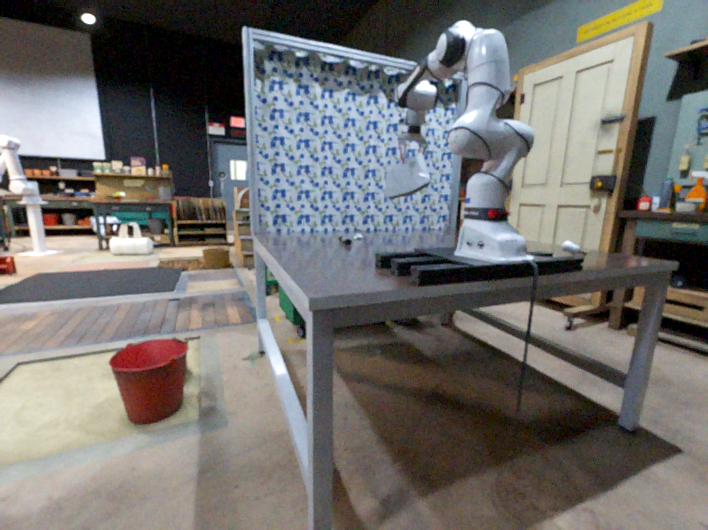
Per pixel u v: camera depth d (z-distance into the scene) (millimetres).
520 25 3476
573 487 1083
